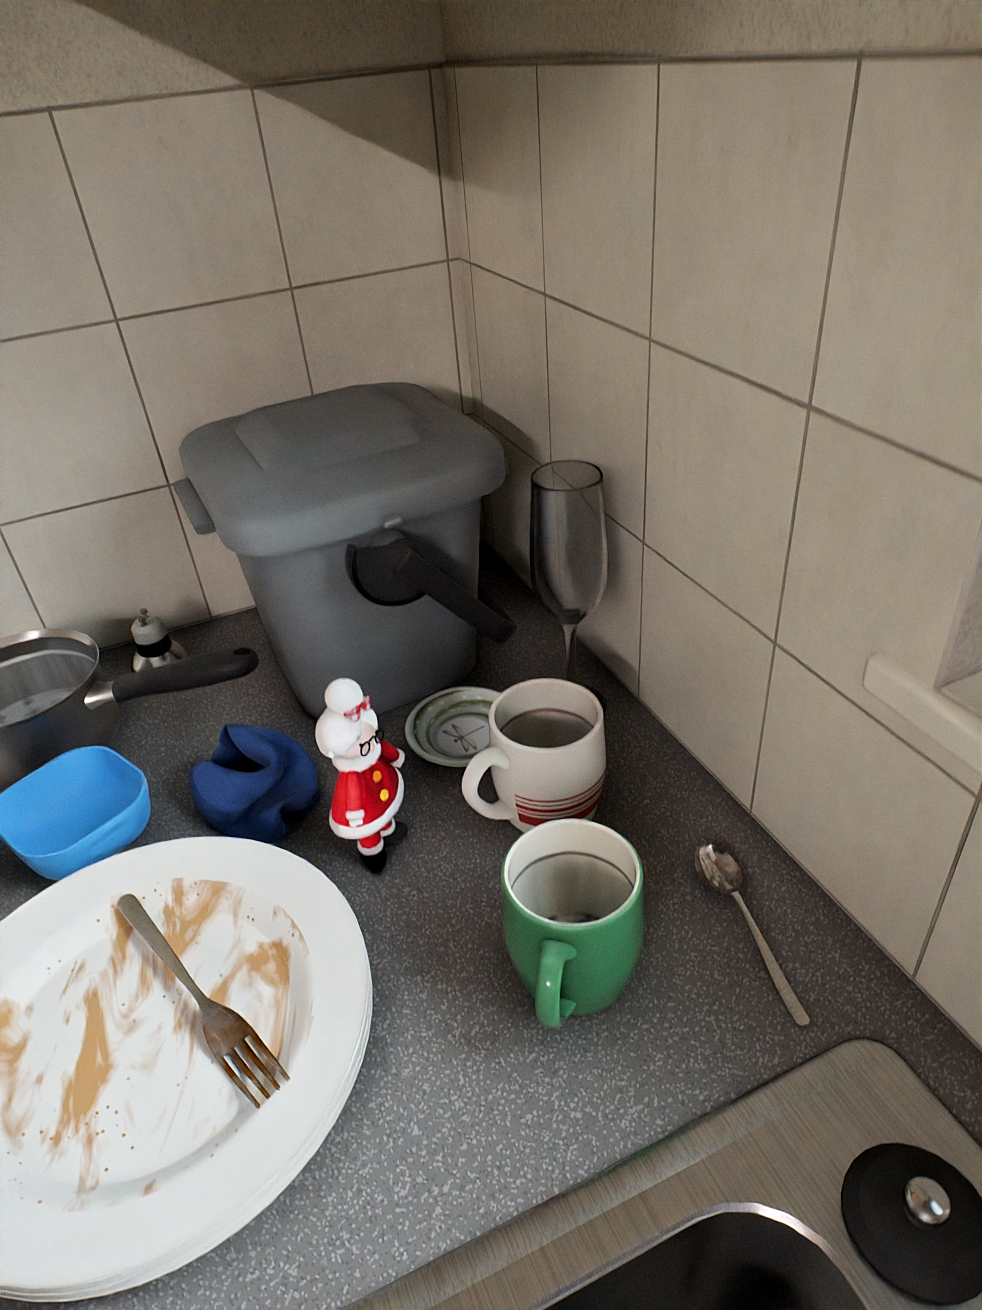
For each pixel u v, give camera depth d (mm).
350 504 608
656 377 572
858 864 528
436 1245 421
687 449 564
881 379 402
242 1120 448
